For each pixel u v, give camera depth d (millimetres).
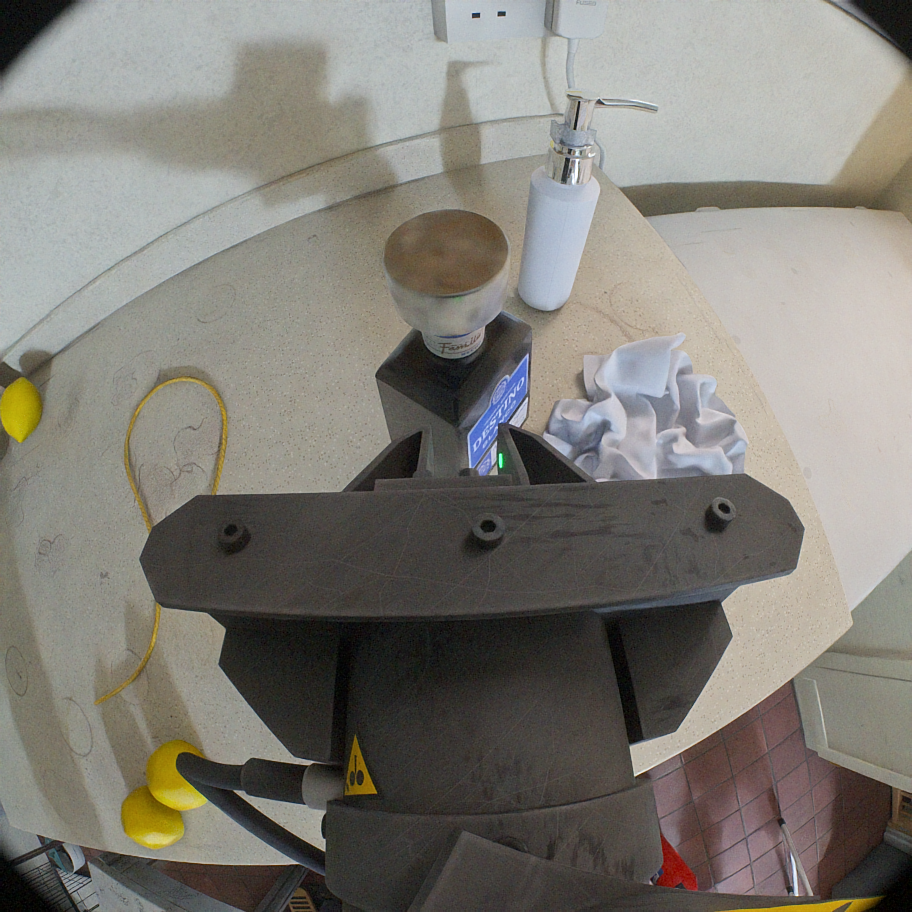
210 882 803
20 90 100
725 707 226
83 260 278
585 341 308
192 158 256
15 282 239
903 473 313
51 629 250
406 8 198
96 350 334
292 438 293
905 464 316
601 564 53
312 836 208
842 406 339
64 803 194
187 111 212
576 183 197
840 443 328
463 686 56
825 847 726
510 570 52
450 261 112
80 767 211
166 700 237
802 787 841
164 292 348
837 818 763
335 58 225
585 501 60
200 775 63
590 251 335
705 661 70
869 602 635
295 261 344
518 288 312
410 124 316
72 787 202
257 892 807
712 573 50
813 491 315
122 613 256
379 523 58
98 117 169
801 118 352
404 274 111
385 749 53
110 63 135
